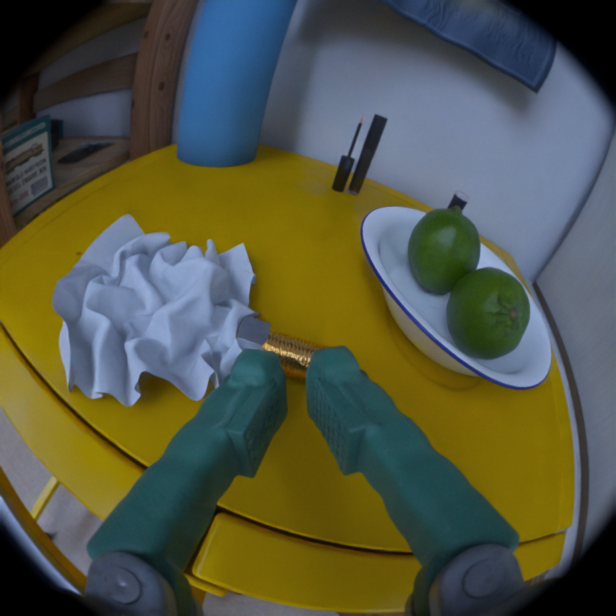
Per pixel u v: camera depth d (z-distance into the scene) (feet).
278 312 0.534
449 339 0.592
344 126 1.158
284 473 0.339
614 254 0.558
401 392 0.477
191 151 0.888
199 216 0.692
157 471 0.173
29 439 0.229
